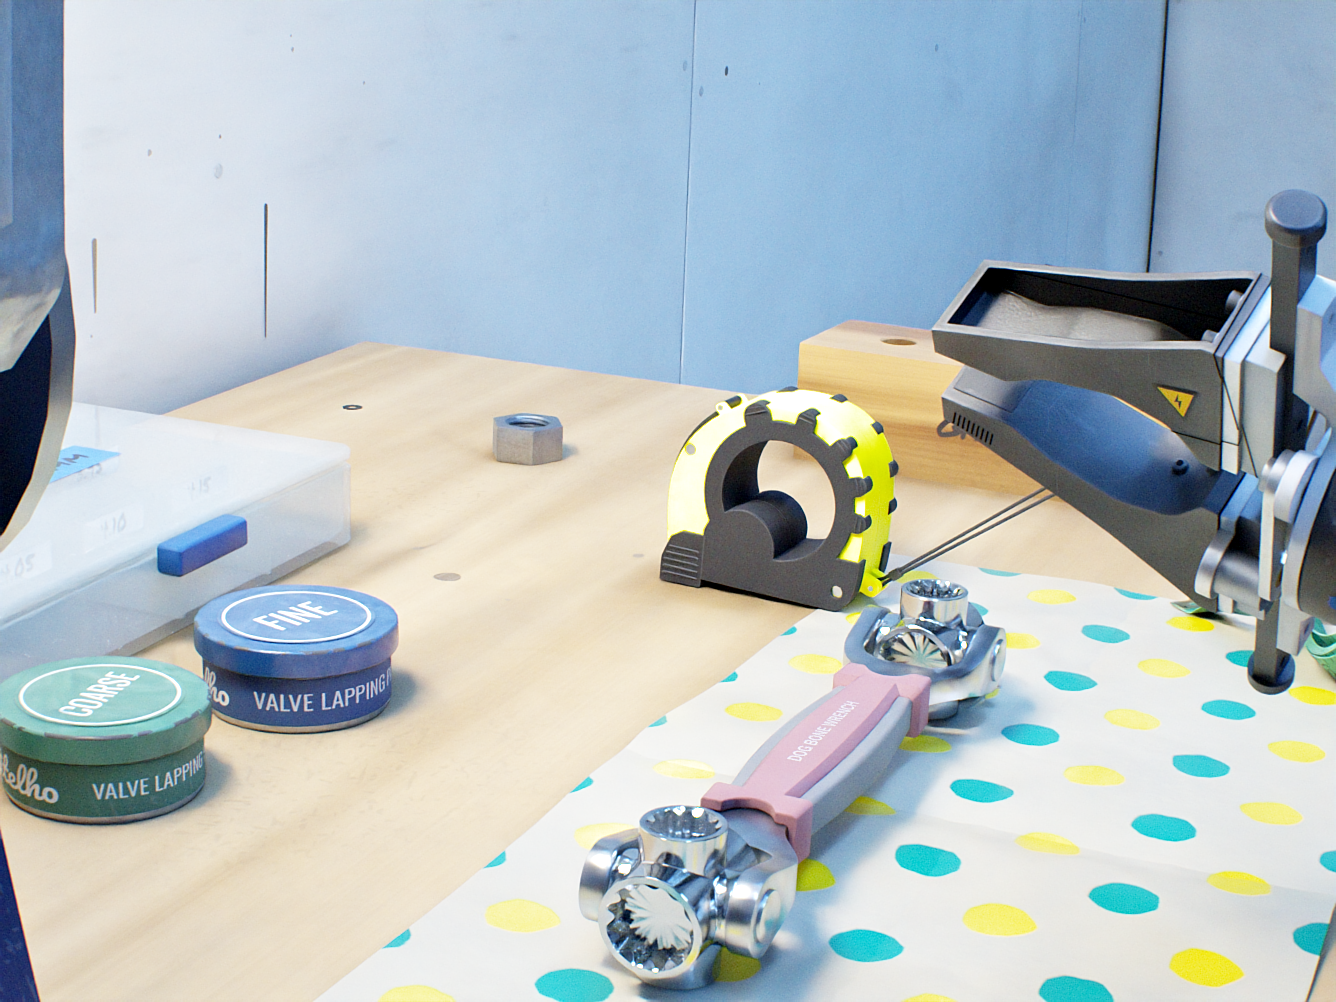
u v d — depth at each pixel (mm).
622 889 561
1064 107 2734
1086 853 658
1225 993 576
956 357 551
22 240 232
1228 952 597
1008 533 967
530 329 1496
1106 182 3004
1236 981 582
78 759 643
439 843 654
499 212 1431
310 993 564
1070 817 679
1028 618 856
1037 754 731
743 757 719
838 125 1988
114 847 639
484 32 1375
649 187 1637
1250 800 698
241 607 753
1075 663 813
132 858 633
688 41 1661
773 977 580
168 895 612
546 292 1510
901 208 2189
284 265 1213
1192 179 3274
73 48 1016
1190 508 539
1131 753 731
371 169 1280
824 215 1988
